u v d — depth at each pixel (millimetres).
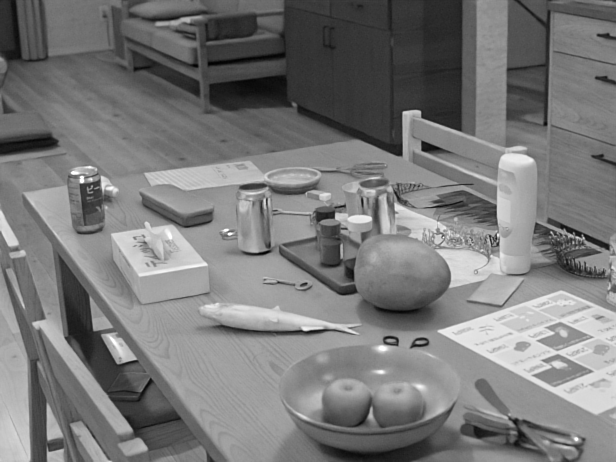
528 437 1229
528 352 1483
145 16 7167
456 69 5115
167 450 2613
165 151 5400
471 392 1381
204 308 1597
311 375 1339
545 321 1579
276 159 2513
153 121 6057
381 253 1594
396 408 1256
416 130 2478
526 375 1417
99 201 2038
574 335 1529
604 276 1729
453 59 5091
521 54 7127
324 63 5575
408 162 2445
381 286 1584
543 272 1769
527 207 1710
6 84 7352
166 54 6679
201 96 6190
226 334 1584
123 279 1813
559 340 1515
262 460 1242
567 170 3806
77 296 2353
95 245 1983
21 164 5273
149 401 1958
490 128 5140
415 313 1630
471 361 1466
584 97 3647
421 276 1574
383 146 5243
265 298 1710
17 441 2676
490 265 1806
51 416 2797
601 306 1625
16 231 4276
